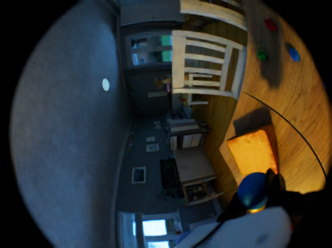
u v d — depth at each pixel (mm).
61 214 320
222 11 122
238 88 516
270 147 137
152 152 2773
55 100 562
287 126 105
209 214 1417
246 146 213
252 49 131
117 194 1759
